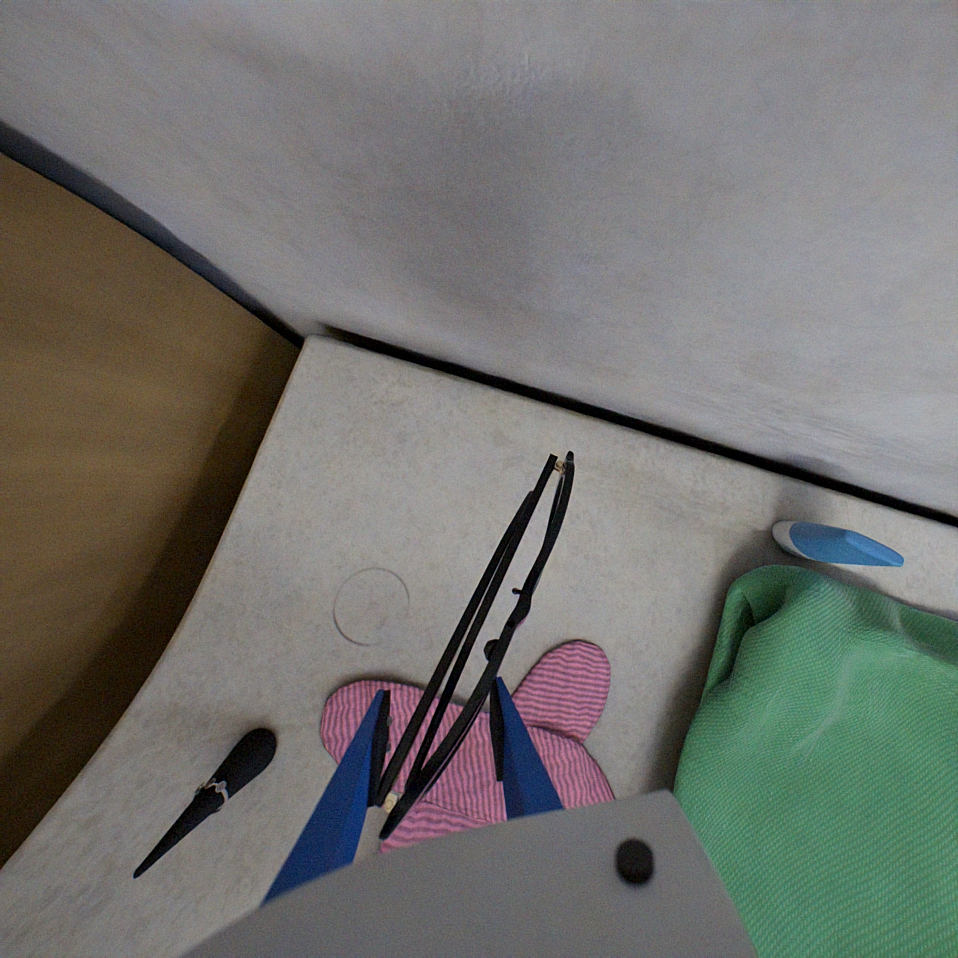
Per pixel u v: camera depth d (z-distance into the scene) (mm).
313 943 79
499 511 432
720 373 311
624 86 132
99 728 446
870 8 100
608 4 113
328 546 408
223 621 387
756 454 494
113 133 234
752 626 427
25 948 356
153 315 337
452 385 448
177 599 460
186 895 361
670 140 146
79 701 413
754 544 457
